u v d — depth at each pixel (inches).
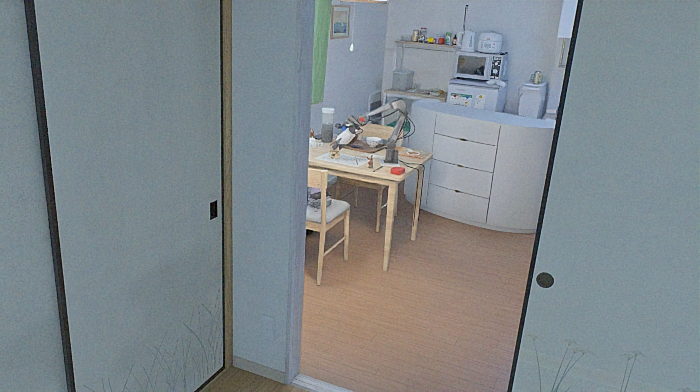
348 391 108.37
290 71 91.11
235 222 103.79
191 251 95.25
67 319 73.74
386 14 245.74
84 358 77.76
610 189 77.70
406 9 243.51
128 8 73.46
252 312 107.97
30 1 61.04
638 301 80.20
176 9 81.44
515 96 235.28
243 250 104.80
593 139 76.86
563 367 87.25
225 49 92.76
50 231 69.50
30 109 64.69
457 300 144.20
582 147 77.69
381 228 186.05
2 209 63.83
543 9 222.36
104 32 70.70
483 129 182.86
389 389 109.66
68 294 73.19
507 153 181.47
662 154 74.03
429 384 111.87
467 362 119.54
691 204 74.25
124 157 77.61
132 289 83.90
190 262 95.56
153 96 80.48
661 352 80.82
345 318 132.77
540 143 179.15
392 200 149.86
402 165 156.32
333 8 197.60
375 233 181.79
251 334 109.58
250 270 105.41
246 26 92.10
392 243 175.21
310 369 113.93
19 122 63.75
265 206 100.17
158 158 83.77
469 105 220.22
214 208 99.72
